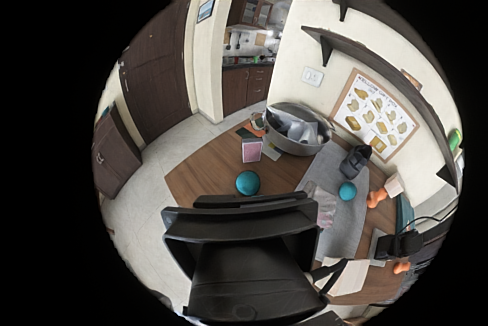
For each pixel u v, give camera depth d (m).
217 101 1.282
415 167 0.353
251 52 1.633
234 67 1.124
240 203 0.071
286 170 0.386
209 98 1.211
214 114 1.375
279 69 0.583
